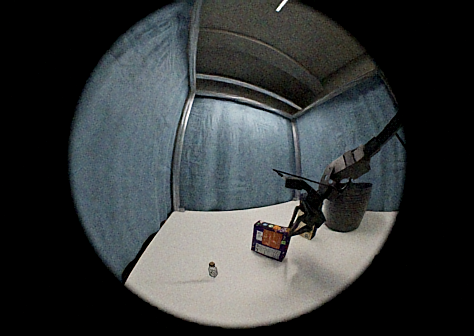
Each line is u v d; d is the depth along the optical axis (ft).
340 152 1.667
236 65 3.913
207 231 1.237
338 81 2.304
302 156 3.039
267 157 2.840
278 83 4.947
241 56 3.277
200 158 2.238
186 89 1.937
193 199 2.060
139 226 0.568
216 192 2.314
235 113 2.709
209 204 2.176
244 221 1.690
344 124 1.470
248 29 1.609
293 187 0.672
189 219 1.527
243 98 2.676
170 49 0.535
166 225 1.101
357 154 0.326
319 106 2.220
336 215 0.798
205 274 0.427
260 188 2.677
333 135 1.860
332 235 0.671
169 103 1.229
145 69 0.395
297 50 2.174
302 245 0.751
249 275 0.453
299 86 4.697
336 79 2.369
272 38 1.920
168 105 1.214
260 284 0.327
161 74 0.723
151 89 0.677
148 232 0.691
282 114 3.202
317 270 0.270
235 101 2.769
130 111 0.461
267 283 0.326
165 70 0.759
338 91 1.284
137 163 0.732
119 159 0.425
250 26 1.429
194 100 2.368
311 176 2.591
